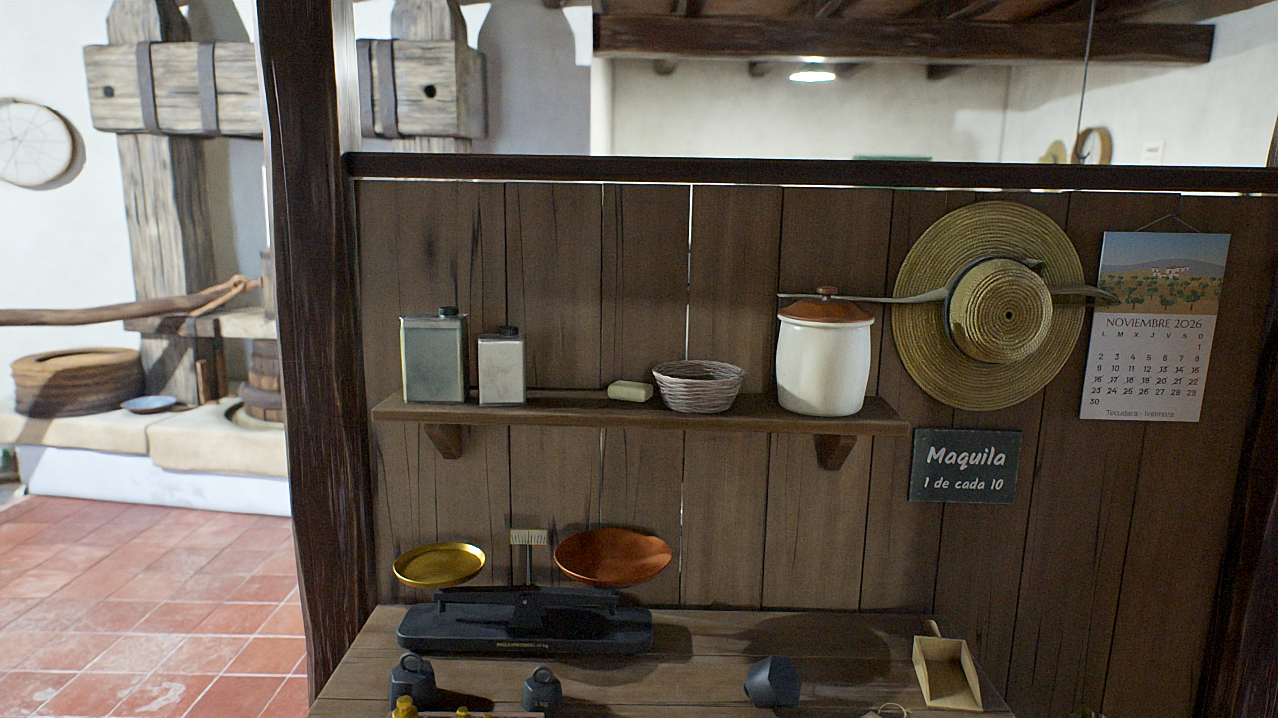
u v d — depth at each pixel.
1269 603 1.659
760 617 1.694
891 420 1.476
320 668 1.770
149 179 4.332
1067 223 1.567
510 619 1.563
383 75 3.897
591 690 1.439
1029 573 1.725
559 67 4.456
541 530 1.579
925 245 1.579
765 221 1.587
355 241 1.640
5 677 2.827
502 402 1.526
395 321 1.657
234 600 3.372
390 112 3.930
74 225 4.651
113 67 4.136
